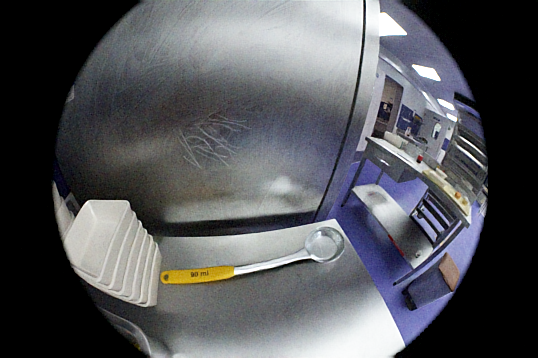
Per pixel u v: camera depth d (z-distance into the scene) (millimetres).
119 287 68
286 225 338
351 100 196
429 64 1036
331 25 120
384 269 943
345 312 152
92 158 128
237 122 182
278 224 327
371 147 1166
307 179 268
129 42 70
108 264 66
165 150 174
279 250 260
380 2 454
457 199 440
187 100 148
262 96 170
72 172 111
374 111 2224
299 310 163
